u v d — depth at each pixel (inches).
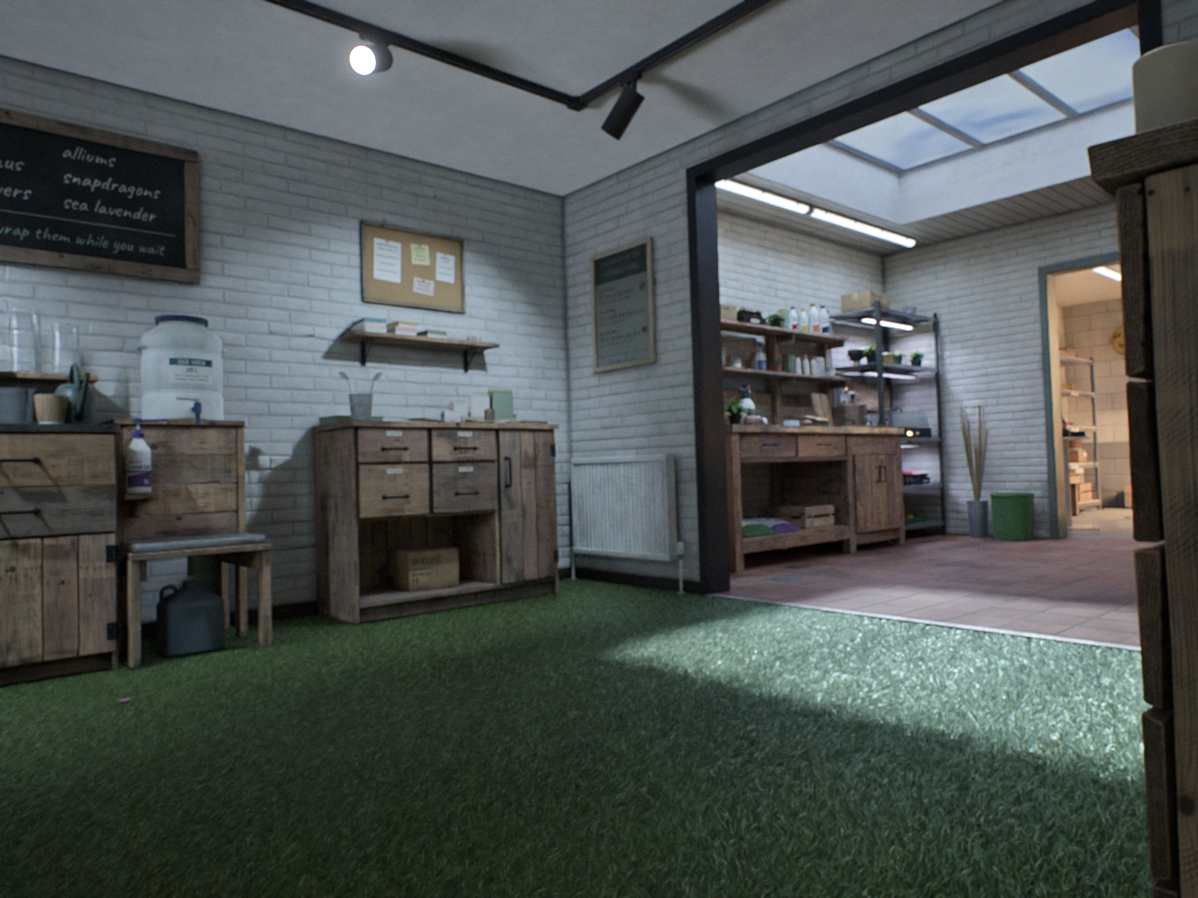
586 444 191.56
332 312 158.79
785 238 257.24
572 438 195.47
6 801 66.34
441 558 157.35
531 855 54.72
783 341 244.34
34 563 106.39
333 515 147.81
